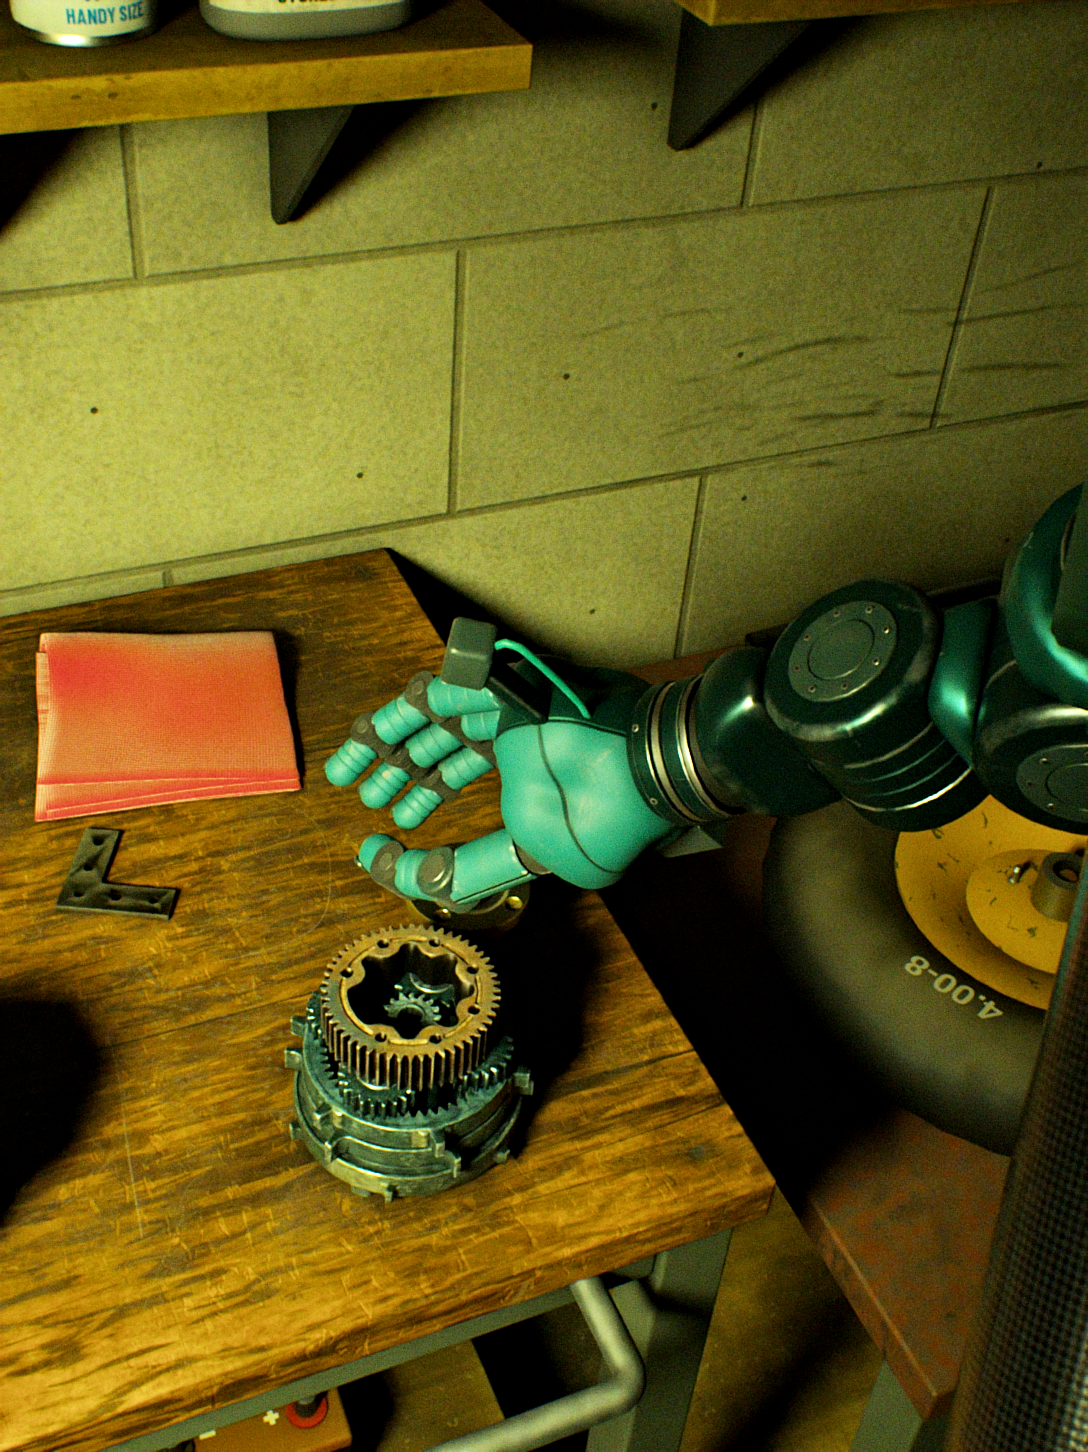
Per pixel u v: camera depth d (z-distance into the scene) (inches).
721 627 54.08
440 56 31.04
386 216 40.44
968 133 45.82
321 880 36.49
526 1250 29.88
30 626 42.60
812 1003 40.66
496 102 39.75
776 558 53.12
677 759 25.76
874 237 46.75
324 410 43.12
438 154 39.99
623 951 35.50
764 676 24.79
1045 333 51.70
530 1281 29.99
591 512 48.86
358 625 43.56
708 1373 54.61
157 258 38.80
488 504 47.15
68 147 36.43
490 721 29.31
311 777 38.99
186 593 44.12
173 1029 33.11
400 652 42.81
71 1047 32.61
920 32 43.22
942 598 51.78
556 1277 30.28
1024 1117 13.58
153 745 39.01
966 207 47.39
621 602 51.60
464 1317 29.84
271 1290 28.94
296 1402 47.86
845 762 23.81
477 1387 53.71
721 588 52.97
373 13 31.09
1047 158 47.46
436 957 30.50
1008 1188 13.59
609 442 47.51
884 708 23.00
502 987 34.51
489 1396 53.51
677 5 40.06
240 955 34.69
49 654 39.93
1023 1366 12.90
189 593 44.13
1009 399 52.87
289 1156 31.04
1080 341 52.53
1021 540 23.24
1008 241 48.80
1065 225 49.29
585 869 27.16
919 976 39.59
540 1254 29.83
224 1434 47.74
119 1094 31.84
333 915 35.72
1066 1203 12.77
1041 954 42.10
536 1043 33.46
